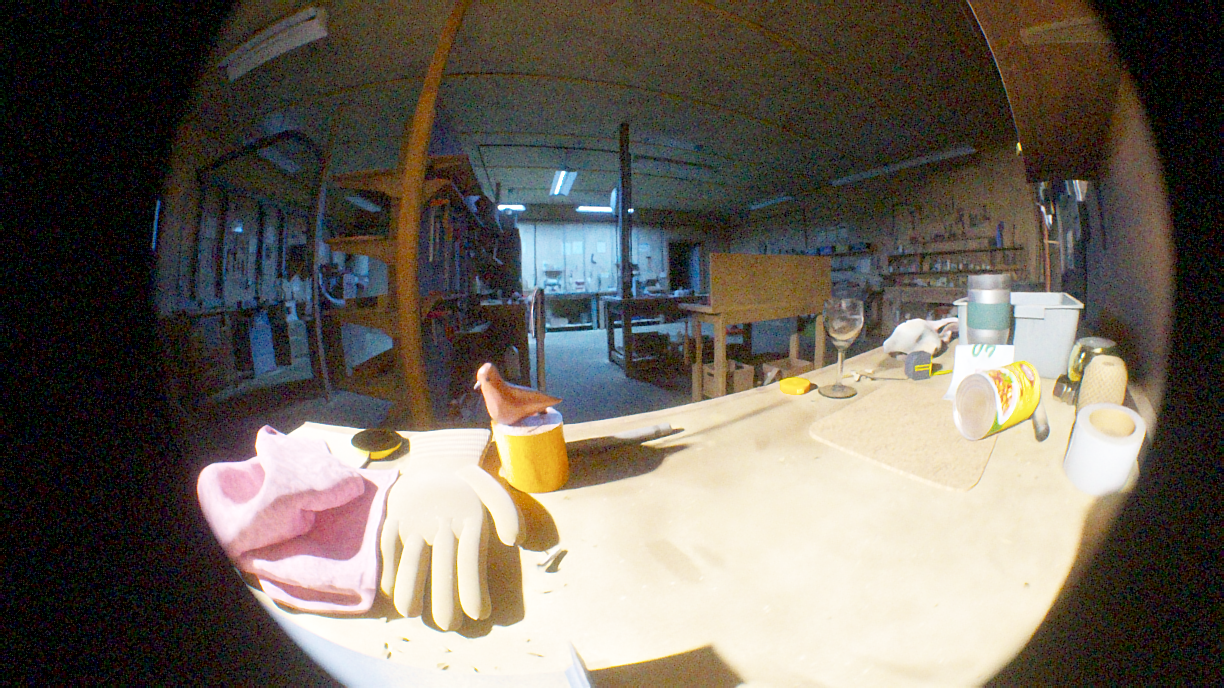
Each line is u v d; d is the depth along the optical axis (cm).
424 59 162.6
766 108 300.7
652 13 166.5
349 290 235.1
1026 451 13.2
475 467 22.3
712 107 303.7
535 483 22.3
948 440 21.7
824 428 31.9
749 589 12.3
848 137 346.8
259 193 161.6
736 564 14.6
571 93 265.6
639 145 406.5
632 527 19.1
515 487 22.4
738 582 13.0
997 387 18.0
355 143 240.8
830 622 8.1
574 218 719.9
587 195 645.9
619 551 16.4
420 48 148.3
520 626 8.6
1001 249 261.9
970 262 313.7
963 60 137.1
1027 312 27.6
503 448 22.3
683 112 317.8
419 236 119.1
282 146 158.9
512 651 6.6
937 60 153.8
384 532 10.7
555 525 18.5
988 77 138.6
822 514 18.1
